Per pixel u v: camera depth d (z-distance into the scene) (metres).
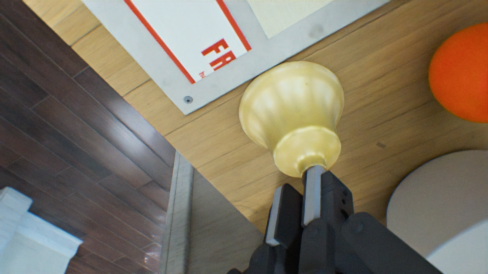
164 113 0.227
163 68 0.198
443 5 0.192
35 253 1.595
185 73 0.200
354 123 0.248
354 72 0.218
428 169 0.266
